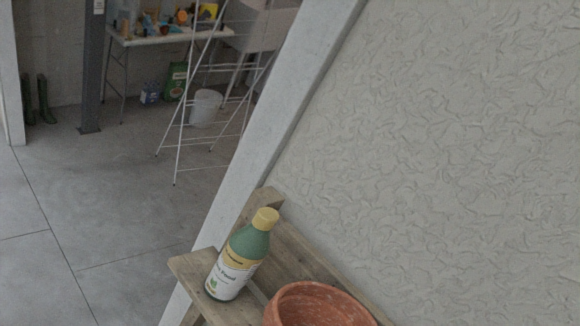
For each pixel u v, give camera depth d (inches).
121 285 93.08
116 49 137.43
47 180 117.41
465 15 14.69
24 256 97.14
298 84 21.34
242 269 22.97
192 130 141.52
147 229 106.23
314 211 23.64
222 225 31.51
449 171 16.60
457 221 16.86
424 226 18.14
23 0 114.31
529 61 13.49
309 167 23.07
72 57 133.72
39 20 120.32
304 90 21.10
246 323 25.45
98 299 90.00
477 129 15.33
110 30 120.51
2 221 104.75
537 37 13.16
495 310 16.50
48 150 127.67
